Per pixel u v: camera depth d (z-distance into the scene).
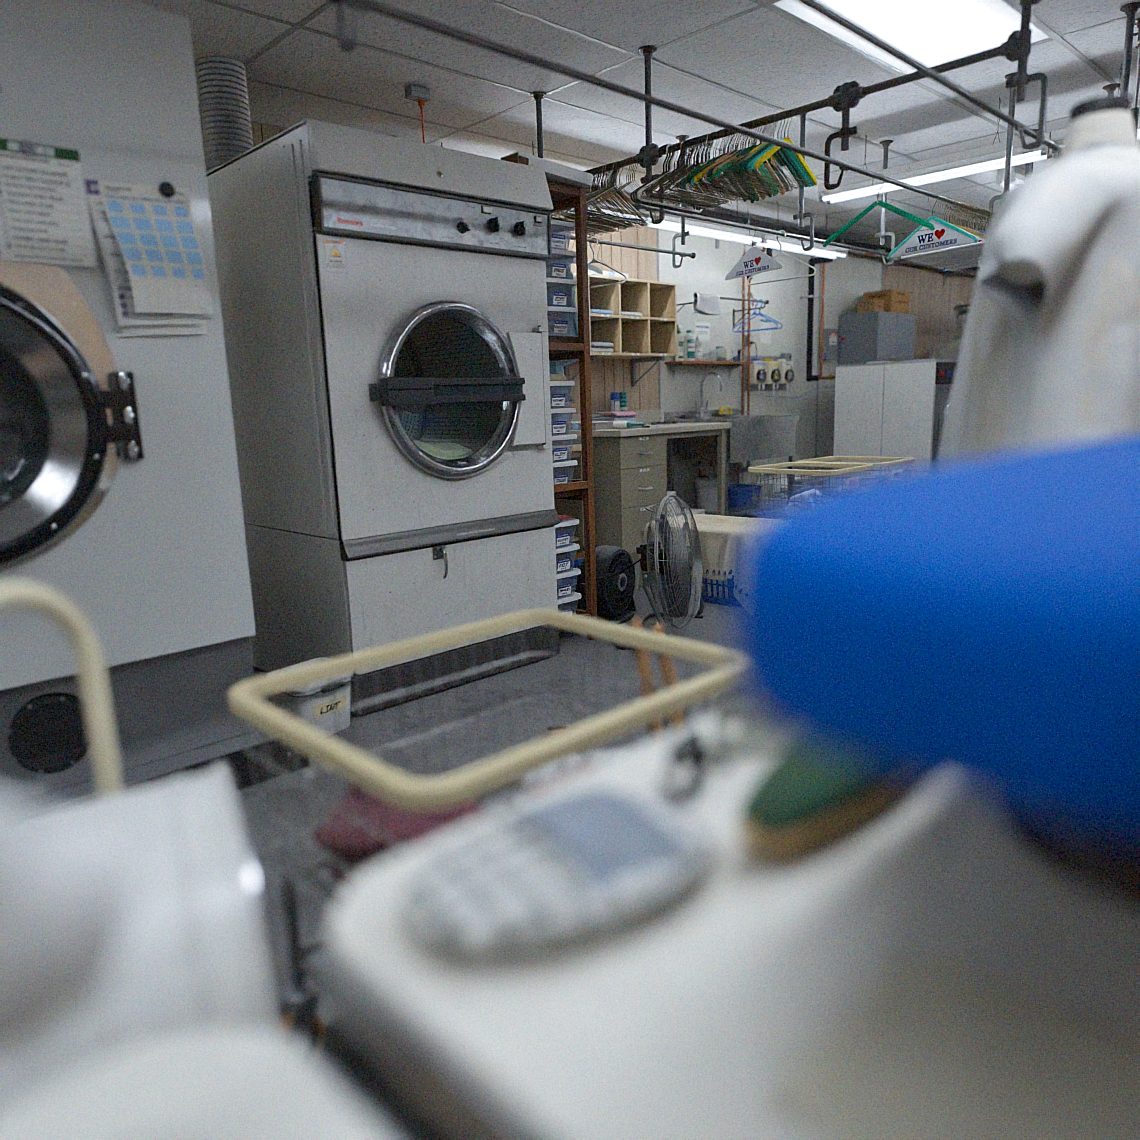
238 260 3.091
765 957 0.479
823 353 8.073
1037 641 0.244
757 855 0.585
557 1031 0.428
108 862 0.315
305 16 3.105
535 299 3.325
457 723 1.548
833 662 0.291
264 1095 0.420
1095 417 1.407
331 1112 0.408
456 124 4.356
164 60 2.148
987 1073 0.387
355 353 2.819
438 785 0.911
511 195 3.126
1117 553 0.259
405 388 2.852
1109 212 1.348
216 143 3.490
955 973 0.452
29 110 1.966
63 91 2.007
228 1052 0.449
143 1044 0.457
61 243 2.030
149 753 2.375
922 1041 0.407
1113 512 0.317
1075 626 0.239
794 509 0.388
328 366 2.759
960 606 0.259
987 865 0.563
